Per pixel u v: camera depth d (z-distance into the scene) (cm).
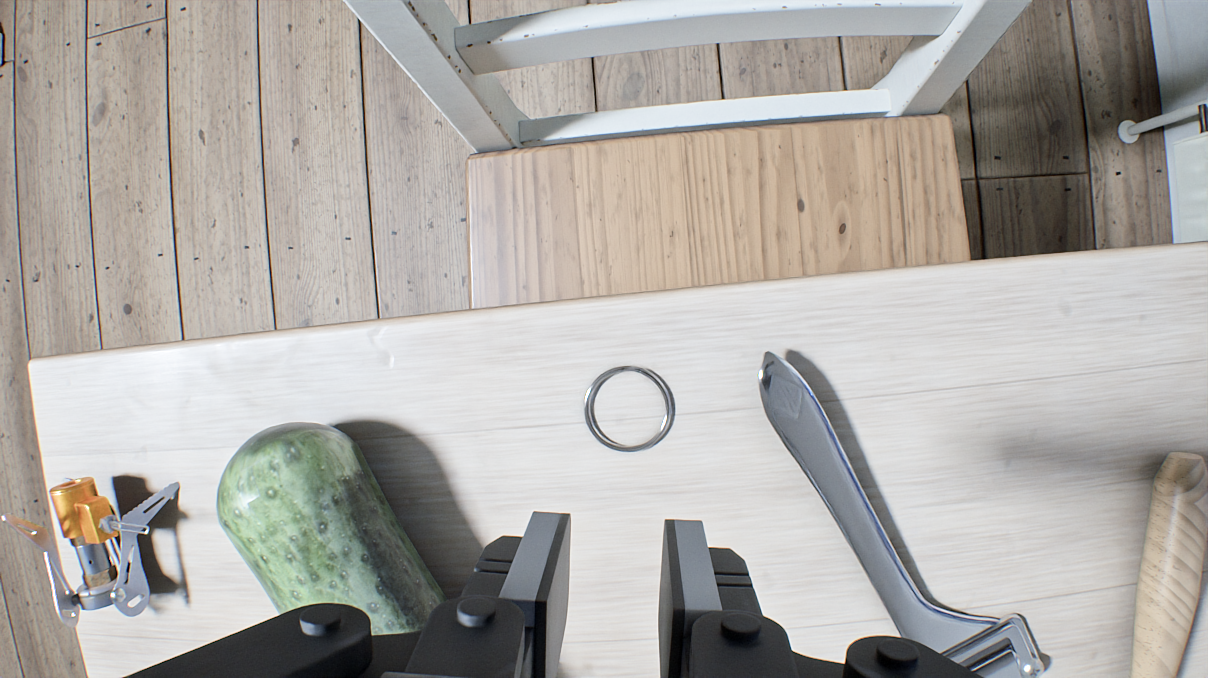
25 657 115.0
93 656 29.4
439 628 8.4
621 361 26.5
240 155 104.9
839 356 25.8
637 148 55.1
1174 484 23.3
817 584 26.4
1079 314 25.0
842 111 55.8
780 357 24.8
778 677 7.7
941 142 53.2
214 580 28.5
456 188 102.5
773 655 8.2
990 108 95.8
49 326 109.8
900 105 53.1
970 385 25.5
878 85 58.2
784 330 25.9
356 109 103.0
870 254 54.2
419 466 27.3
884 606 25.6
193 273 106.8
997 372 25.4
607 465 26.7
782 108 56.2
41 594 113.6
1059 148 95.2
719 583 11.1
